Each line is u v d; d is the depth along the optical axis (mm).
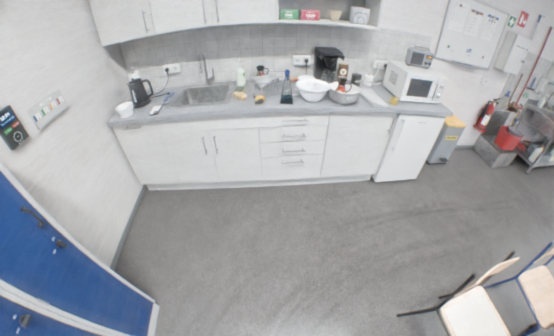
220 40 1702
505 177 2257
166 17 1264
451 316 843
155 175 1926
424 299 1304
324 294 1410
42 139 895
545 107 2211
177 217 1900
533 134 2643
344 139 1804
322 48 1667
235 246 1706
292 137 1706
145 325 1065
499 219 1765
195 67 1839
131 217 1821
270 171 1991
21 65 704
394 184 2213
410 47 1618
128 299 970
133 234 1730
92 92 1319
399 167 2064
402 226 1814
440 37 1693
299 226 1856
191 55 1759
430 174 2324
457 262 1488
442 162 2434
